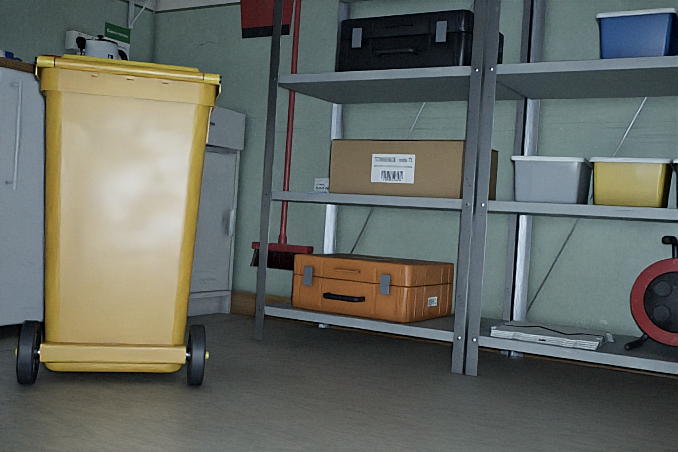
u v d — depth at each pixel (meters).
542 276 2.659
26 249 2.449
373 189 2.475
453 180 2.341
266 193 2.665
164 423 1.572
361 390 1.987
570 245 2.612
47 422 1.527
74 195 1.855
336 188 2.542
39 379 1.886
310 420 1.665
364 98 2.870
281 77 2.650
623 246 2.526
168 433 1.504
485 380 2.217
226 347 2.488
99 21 3.317
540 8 2.657
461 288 2.299
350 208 3.049
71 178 1.851
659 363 2.021
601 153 2.567
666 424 1.829
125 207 1.885
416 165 2.402
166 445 1.428
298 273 2.660
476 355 2.272
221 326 2.930
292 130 3.107
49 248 1.856
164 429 1.530
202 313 3.222
